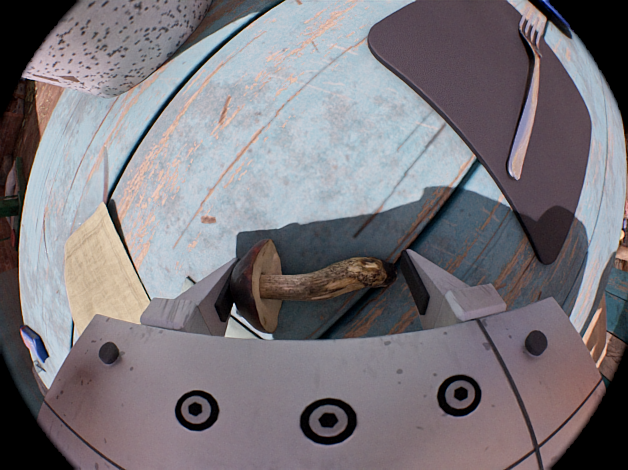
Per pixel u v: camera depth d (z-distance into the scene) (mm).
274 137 101
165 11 60
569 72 76
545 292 107
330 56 94
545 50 74
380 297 109
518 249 104
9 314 489
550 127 88
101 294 110
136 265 111
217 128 100
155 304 60
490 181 100
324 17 90
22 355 445
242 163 103
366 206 104
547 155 91
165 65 95
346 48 93
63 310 121
